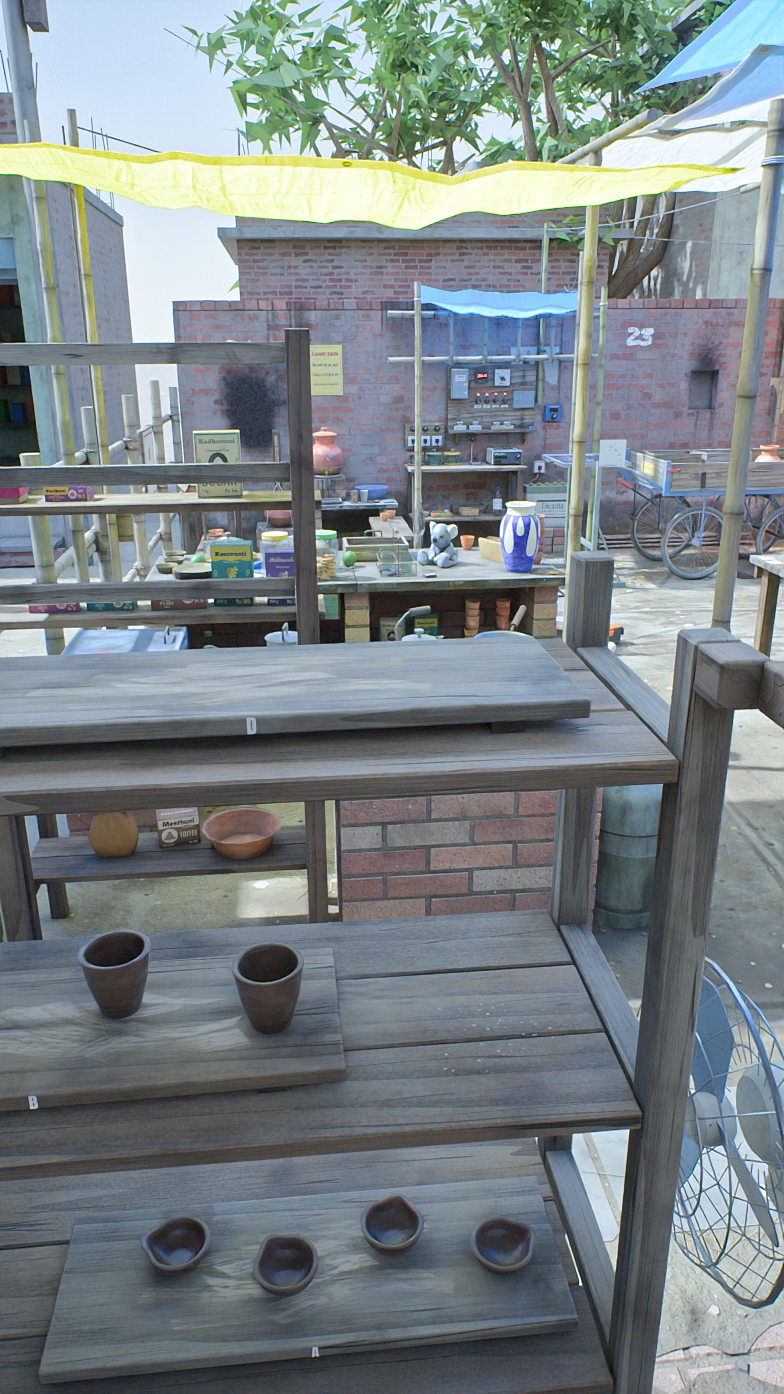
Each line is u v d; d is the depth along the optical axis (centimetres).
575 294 851.7
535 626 440.7
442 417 890.9
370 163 233.3
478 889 295.5
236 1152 88.5
